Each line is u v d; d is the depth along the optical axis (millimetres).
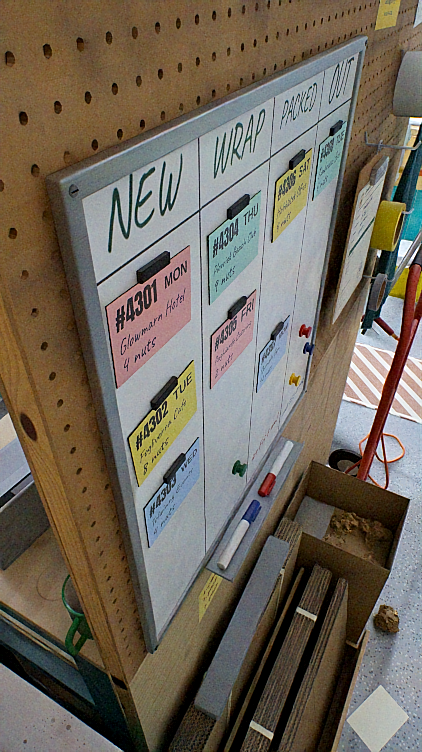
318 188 701
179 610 798
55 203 276
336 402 1778
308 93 558
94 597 528
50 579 853
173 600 715
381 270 1310
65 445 372
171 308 426
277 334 737
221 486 750
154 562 595
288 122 533
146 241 364
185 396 514
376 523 1511
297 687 1510
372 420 2376
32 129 257
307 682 1131
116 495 455
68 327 337
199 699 955
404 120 1201
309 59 536
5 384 341
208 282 480
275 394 872
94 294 322
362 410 2427
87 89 282
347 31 638
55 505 428
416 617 1683
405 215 1248
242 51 421
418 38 1043
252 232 535
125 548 518
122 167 307
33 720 682
